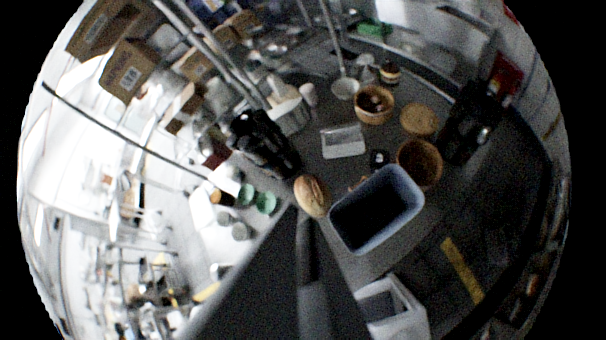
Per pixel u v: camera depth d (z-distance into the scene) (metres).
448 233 0.874
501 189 0.699
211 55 0.428
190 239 1.846
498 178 0.735
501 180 0.713
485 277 0.586
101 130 2.691
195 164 2.281
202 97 0.744
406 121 0.469
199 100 0.736
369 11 1.489
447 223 0.900
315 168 0.582
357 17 1.682
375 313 0.735
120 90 0.353
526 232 0.423
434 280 0.811
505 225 0.467
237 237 0.584
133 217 2.551
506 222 0.476
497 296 0.474
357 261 0.434
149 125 1.559
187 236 1.887
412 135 0.476
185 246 1.852
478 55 0.505
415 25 0.839
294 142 0.653
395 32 1.424
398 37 1.376
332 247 0.476
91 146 2.208
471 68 0.868
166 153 2.992
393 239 0.413
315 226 0.070
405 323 0.335
